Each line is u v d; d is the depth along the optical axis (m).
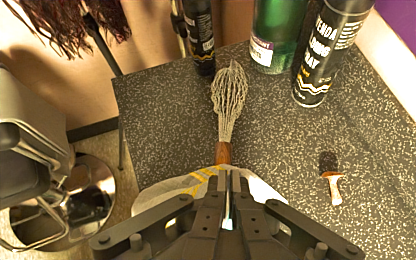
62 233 1.017
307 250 0.116
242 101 0.430
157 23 0.977
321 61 0.367
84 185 1.286
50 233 1.208
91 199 1.263
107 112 1.309
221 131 0.410
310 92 0.430
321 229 0.120
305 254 0.115
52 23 0.522
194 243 0.094
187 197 0.136
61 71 1.017
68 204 1.233
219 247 0.105
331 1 0.297
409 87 0.340
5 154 0.833
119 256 0.105
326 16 0.314
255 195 0.401
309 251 0.116
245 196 0.141
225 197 0.152
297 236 0.123
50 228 1.214
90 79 1.098
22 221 1.236
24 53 0.907
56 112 0.877
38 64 0.960
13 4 0.768
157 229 0.119
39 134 0.721
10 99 0.668
